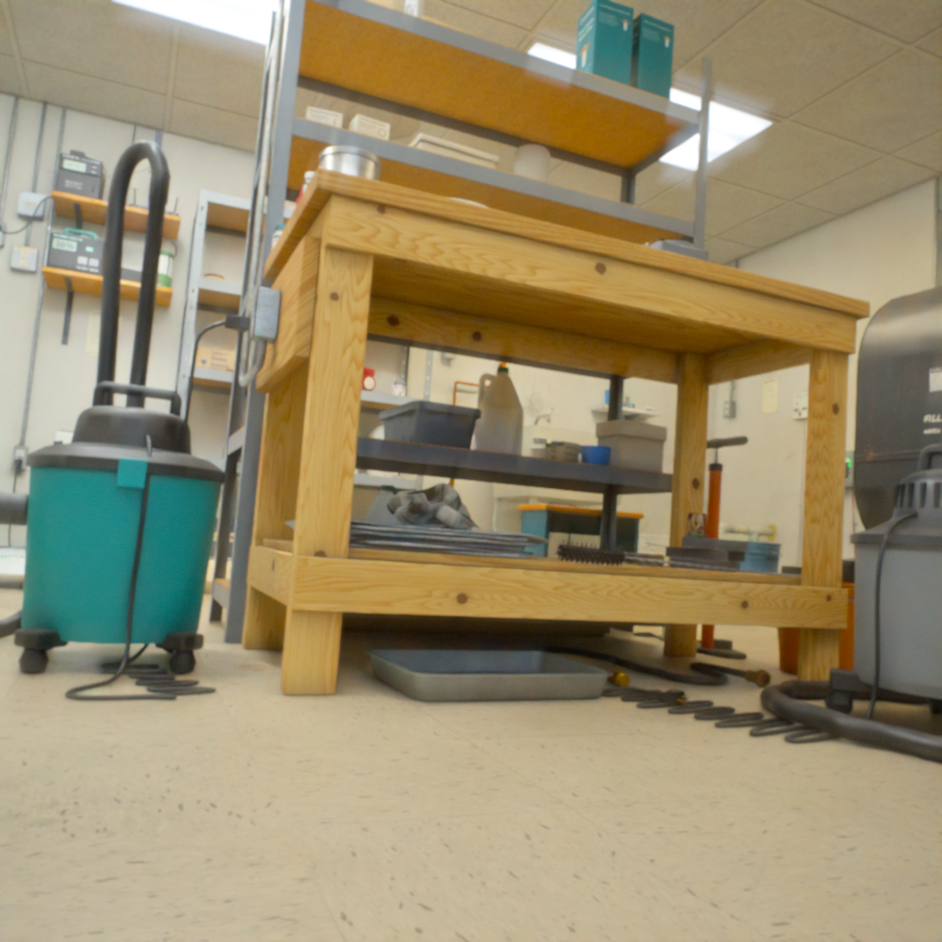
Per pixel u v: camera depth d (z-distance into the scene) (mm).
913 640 1398
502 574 1517
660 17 2902
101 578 1415
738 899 679
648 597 1639
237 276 4143
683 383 2348
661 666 2064
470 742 1145
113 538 1421
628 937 598
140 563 1440
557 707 1440
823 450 1867
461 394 4587
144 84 3606
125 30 3211
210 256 4097
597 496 4204
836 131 3575
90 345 3859
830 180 4035
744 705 1593
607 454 2403
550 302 1978
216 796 840
